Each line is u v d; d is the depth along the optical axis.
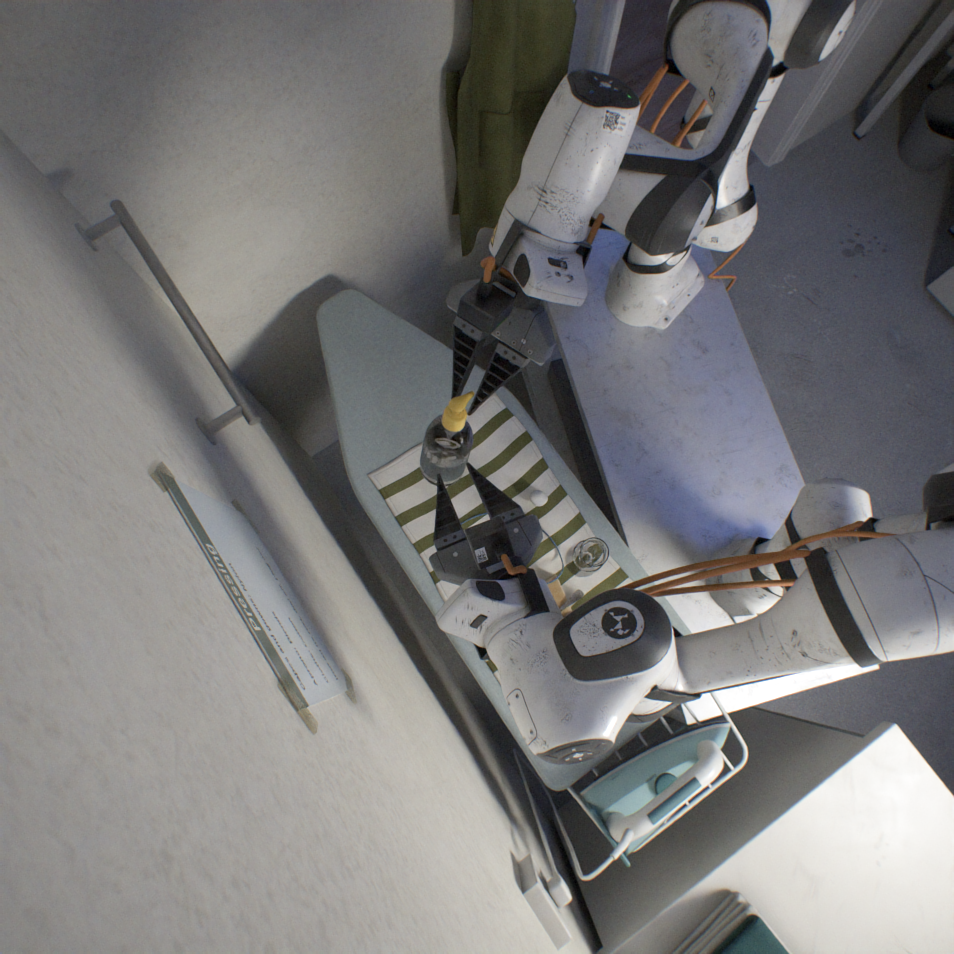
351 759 0.507
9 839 0.177
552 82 1.224
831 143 2.450
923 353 2.249
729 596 1.249
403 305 1.690
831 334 2.268
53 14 0.704
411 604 2.063
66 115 0.800
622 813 1.059
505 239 0.642
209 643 0.389
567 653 0.616
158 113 0.867
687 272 1.377
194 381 0.930
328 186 1.168
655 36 2.572
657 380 1.412
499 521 0.676
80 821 0.205
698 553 1.324
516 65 1.158
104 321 0.650
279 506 0.939
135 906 0.204
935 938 1.048
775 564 1.009
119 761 0.241
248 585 0.531
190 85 0.861
